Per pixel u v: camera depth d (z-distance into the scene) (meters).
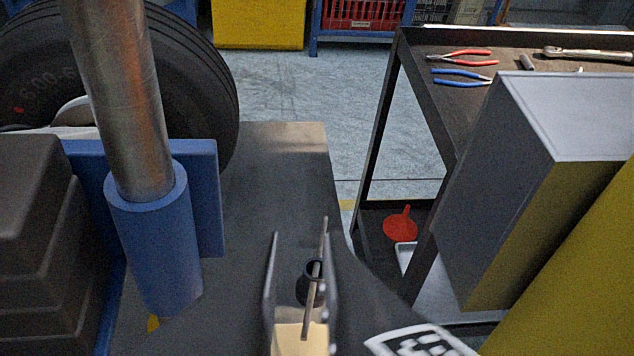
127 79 0.239
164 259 0.339
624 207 0.152
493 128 0.193
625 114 0.177
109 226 0.386
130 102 0.249
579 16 2.957
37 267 0.269
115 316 0.380
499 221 0.189
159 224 0.311
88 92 0.247
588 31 1.047
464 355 0.069
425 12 2.354
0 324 0.304
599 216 0.163
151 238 0.319
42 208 0.276
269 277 0.094
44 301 0.290
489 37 0.993
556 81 0.188
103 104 0.247
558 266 0.185
